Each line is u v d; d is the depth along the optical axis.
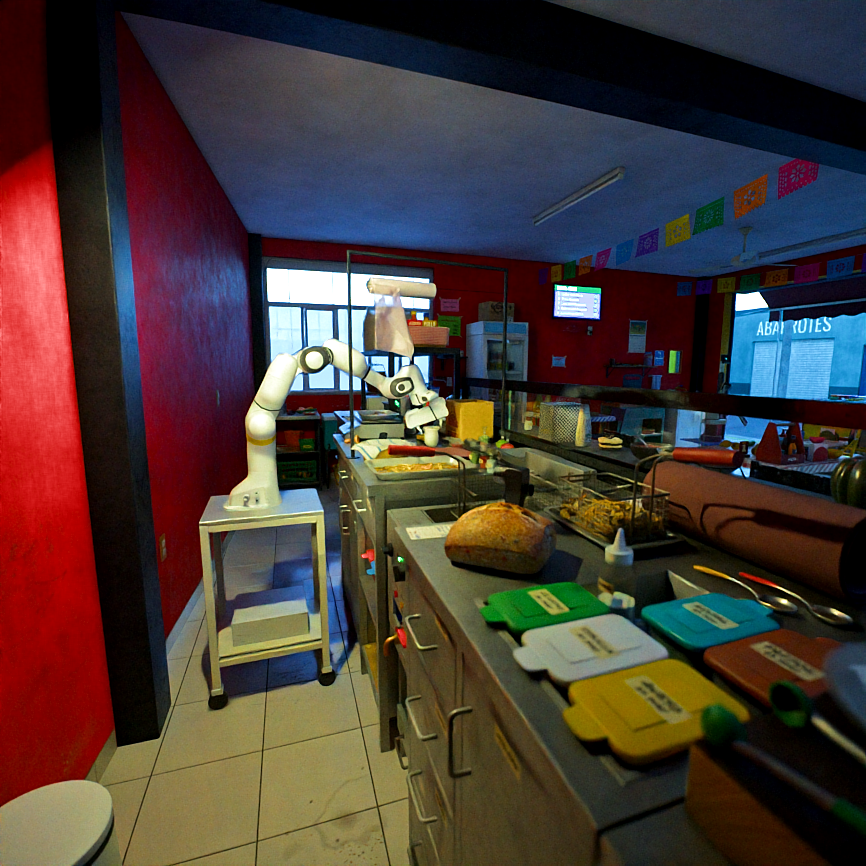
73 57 1.332
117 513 1.531
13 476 1.142
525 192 3.734
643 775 0.423
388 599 1.510
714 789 0.357
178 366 2.475
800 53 2.032
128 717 1.626
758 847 0.323
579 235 4.931
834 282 6.268
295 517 1.828
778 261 5.949
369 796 1.456
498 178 3.461
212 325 3.254
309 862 1.254
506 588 0.793
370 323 3.481
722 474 0.984
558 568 0.874
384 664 1.581
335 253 5.329
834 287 6.331
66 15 1.311
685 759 0.440
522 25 1.750
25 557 1.177
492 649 0.619
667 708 0.487
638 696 0.507
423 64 1.785
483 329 5.416
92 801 0.951
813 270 5.188
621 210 4.128
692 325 7.156
